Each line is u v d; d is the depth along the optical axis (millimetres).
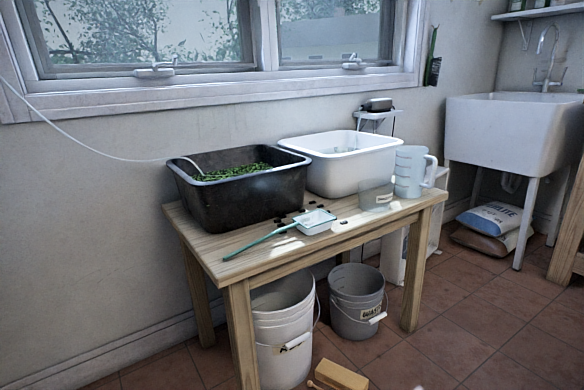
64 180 984
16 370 1065
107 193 1060
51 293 1056
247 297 821
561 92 1866
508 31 2011
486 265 1805
